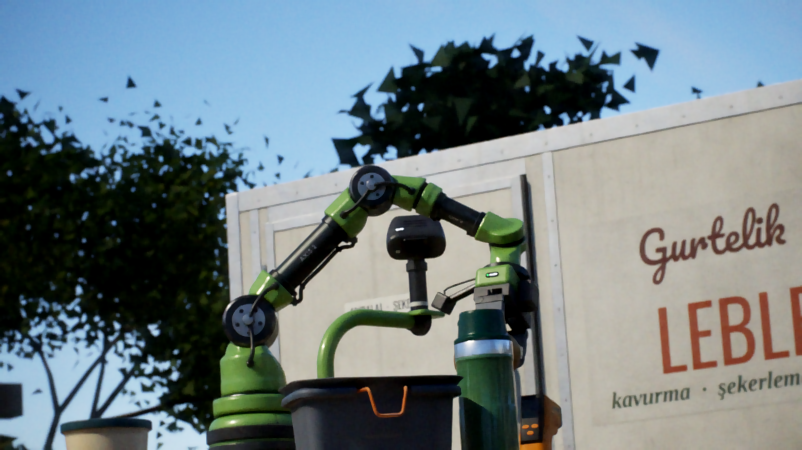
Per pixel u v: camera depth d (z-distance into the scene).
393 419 2.468
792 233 5.358
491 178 5.860
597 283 5.639
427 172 5.971
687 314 5.485
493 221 2.954
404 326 3.213
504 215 5.794
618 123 5.667
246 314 2.905
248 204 6.294
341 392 2.445
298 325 6.111
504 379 2.571
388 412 2.467
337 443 2.449
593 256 5.656
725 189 5.476
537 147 5.791
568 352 5.657
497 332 2.584
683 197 5.538
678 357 5.482
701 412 5.426
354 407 2.458
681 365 5.474
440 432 2.481
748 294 5.401
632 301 5.576
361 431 2.459
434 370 5.845
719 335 5.428
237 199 6.319
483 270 2.895
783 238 5.370
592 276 5.649
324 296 6.076
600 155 5.687
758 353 5.363
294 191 6.210
